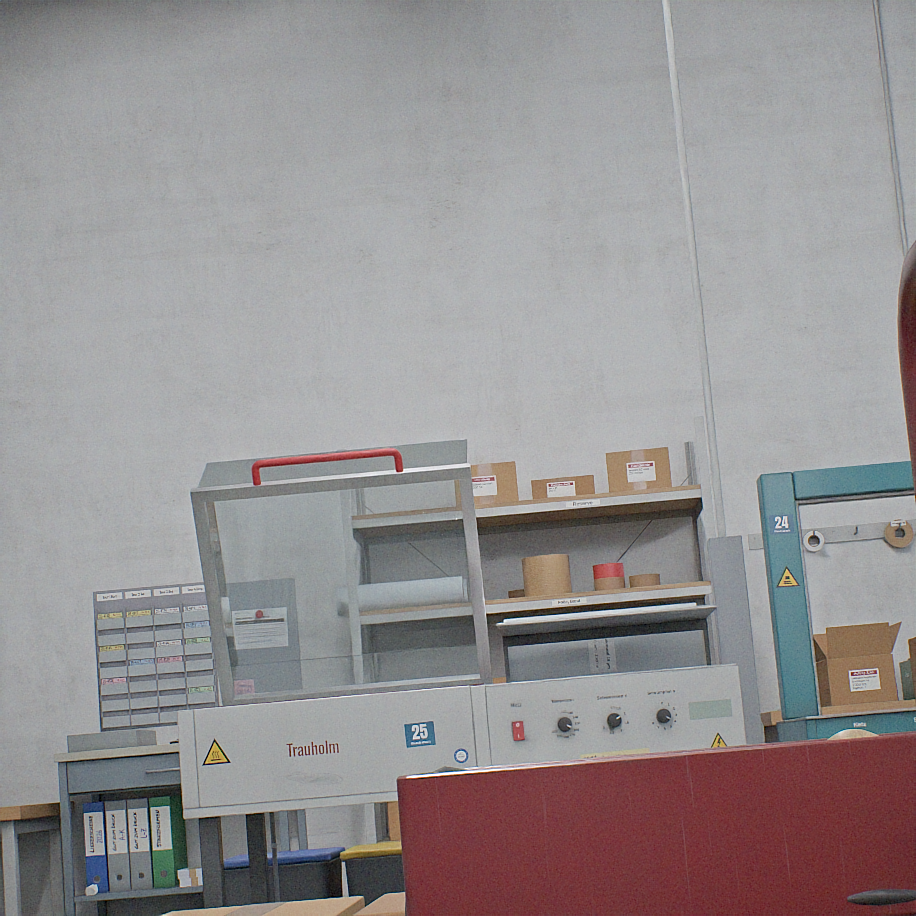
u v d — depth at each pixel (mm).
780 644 4493
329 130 7857
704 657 7476
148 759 7017
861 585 7484
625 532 7561
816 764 670
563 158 7789
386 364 7707
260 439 7690
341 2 7932
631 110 7802
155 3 7974
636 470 7115
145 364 7759
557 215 7756
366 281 7759
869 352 7611
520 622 4217
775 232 7699
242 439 7694
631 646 4575
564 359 7672
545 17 7877
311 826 7464
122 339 7779
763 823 668
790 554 4521
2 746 7571
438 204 7789
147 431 7719
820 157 7733
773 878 665
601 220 7744
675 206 7736
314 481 4430
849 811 667
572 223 7748
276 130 7869
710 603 7505
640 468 7115
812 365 7616
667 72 7817
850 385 7597
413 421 7668
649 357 7655
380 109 7858
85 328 7793
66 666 7602
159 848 7075
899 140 7726
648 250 7716
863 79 7769
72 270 7830
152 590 7621
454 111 7841
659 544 7547
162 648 7575
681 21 7844
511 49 7865
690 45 7828
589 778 673
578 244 7735
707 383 4910
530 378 7668
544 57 7853
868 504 7527
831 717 4101
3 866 6773
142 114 7909
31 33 7984
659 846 669
